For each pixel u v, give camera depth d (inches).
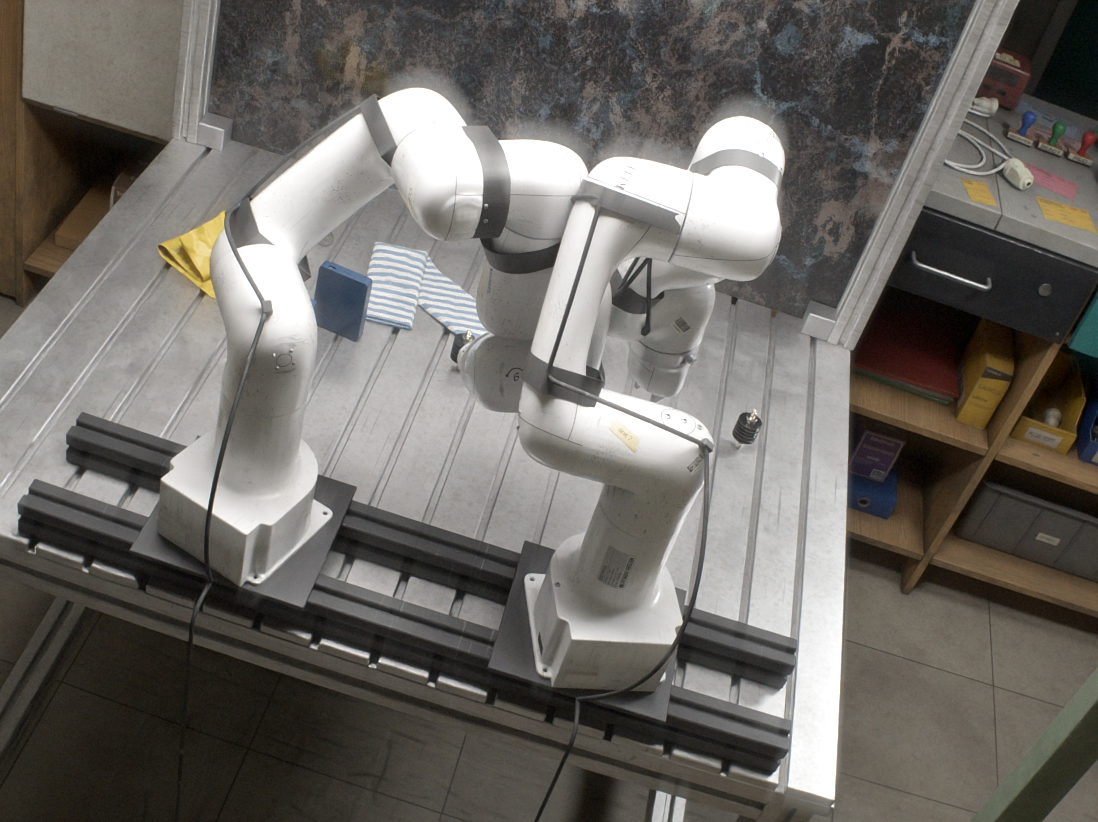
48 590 53.65
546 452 45.42
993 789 95.91
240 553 49.05
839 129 68.38
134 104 94.82
